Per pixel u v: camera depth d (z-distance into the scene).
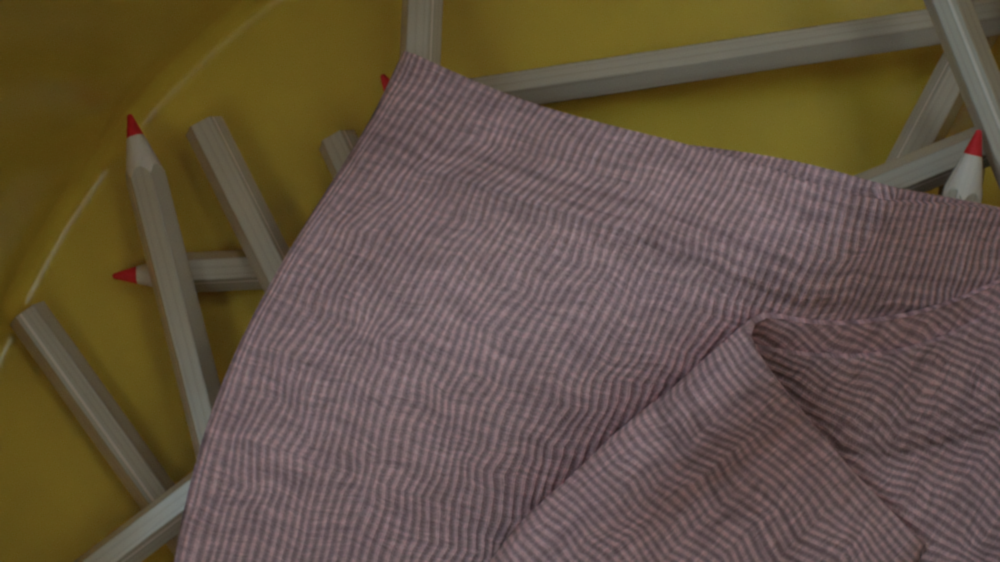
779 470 0.610
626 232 0.602
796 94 0.673
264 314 0.623
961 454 0.624
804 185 0.589
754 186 0.595
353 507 0.616
